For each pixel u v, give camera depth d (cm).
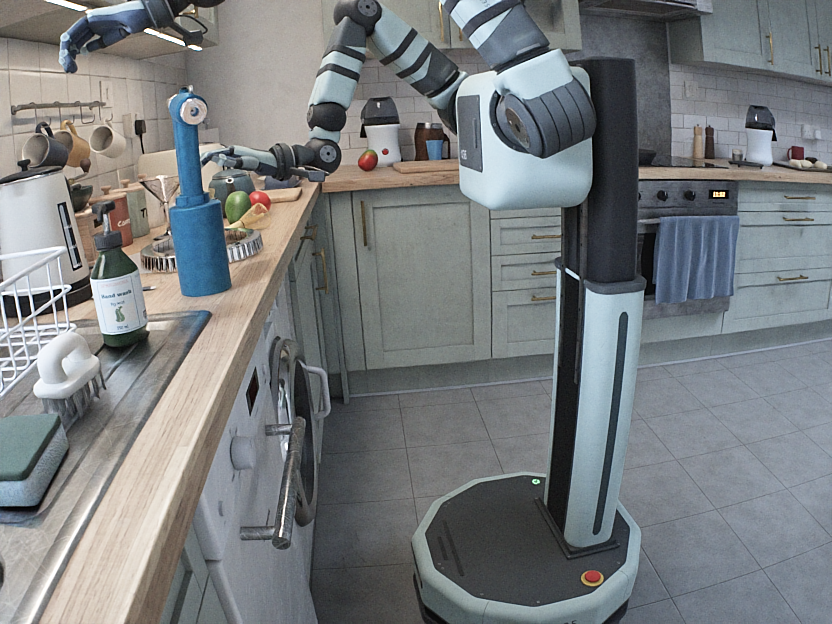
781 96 261.6
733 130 267.6
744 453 177.6
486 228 220.2
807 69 225.9
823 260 233.4
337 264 221.5
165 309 78.2
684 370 244.1
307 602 106.7
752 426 192.8
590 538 113.6
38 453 37.7
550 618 100.0
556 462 121.3
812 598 108.6
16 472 34.6
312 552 155.8
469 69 253.8
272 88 252.4
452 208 217.9
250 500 72.7
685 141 268.9
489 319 232.2
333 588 141.6
